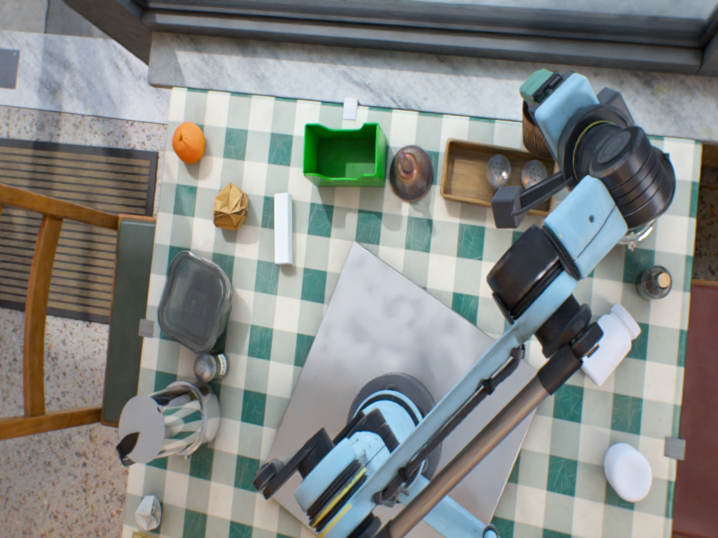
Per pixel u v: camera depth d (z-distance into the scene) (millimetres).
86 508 2040
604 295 1027
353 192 1127
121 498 2016
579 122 559
